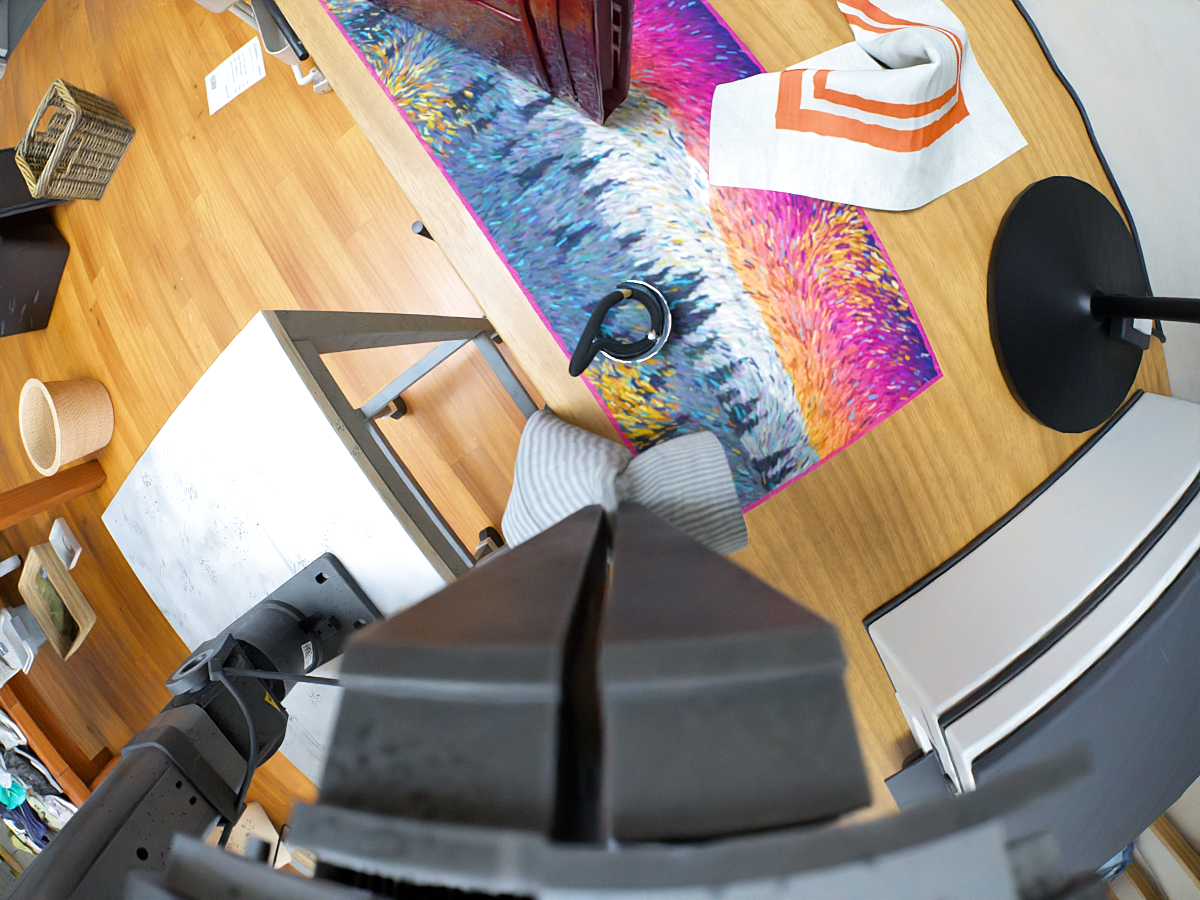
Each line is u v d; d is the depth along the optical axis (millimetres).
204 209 996
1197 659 166
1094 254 247
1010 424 300
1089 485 265
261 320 303
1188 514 178
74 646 1285
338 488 332
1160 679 167
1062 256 250
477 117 261
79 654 1419
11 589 1374
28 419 914
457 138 264
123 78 866
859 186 258
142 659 1376
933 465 308
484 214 276
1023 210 249
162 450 329
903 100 201
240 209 1000
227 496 337
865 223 271
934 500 314
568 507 153
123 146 925
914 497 314
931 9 220
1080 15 174
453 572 366
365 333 443
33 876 66
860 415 300
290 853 1493
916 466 309
